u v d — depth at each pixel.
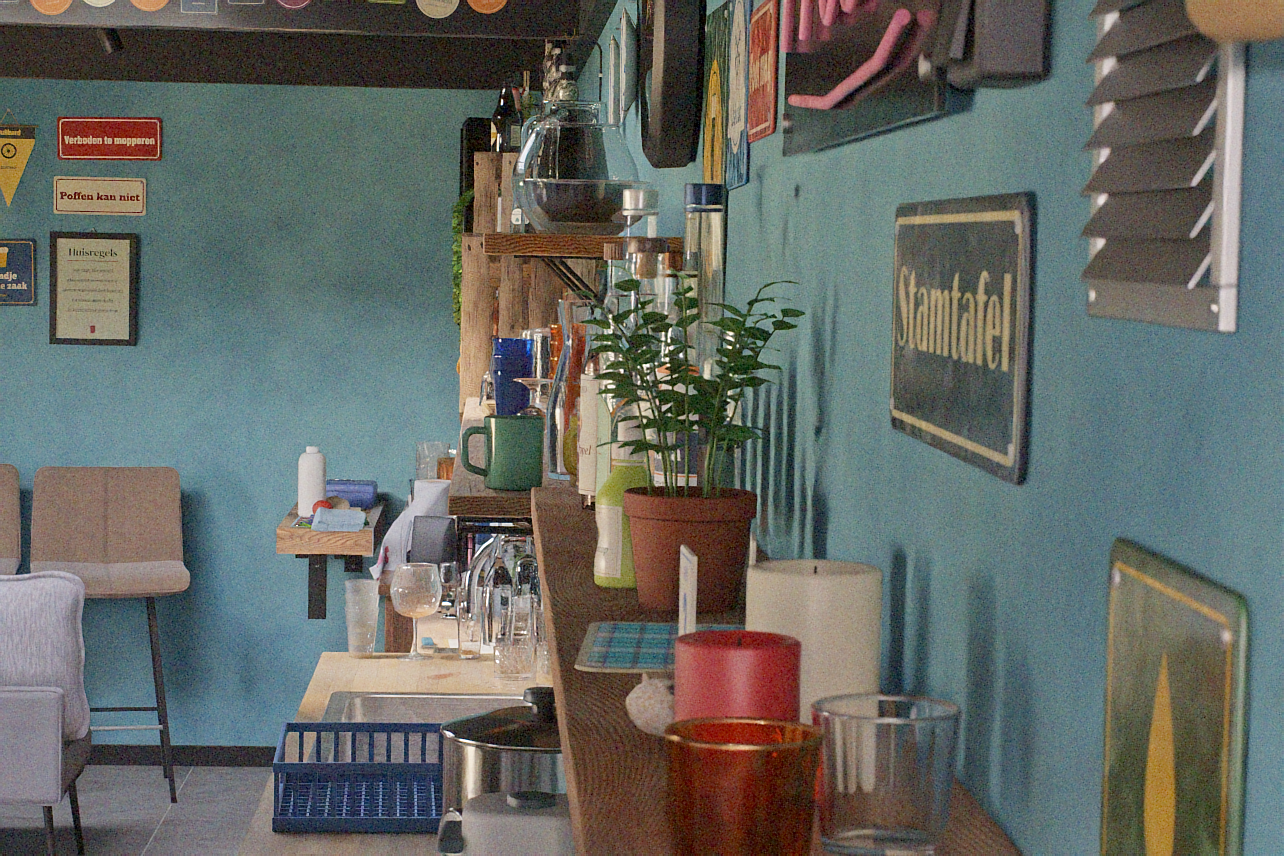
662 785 1.357
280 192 9.051
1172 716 0.943
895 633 1.629
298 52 8.972
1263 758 0.852
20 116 8.987
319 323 9.088
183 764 9.157
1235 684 0.866
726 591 2.002
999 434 1.275
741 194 2.708
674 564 1.988
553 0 6.646
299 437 9.112
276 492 9.121
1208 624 0.898
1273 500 0.846
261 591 9.141
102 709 8.854
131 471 8.875
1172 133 0.928
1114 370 1.066
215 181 9.037
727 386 2.057
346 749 4.891
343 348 9.099
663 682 1.472
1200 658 0.907
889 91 1.551
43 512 8.790
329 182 9.057
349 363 9.103
